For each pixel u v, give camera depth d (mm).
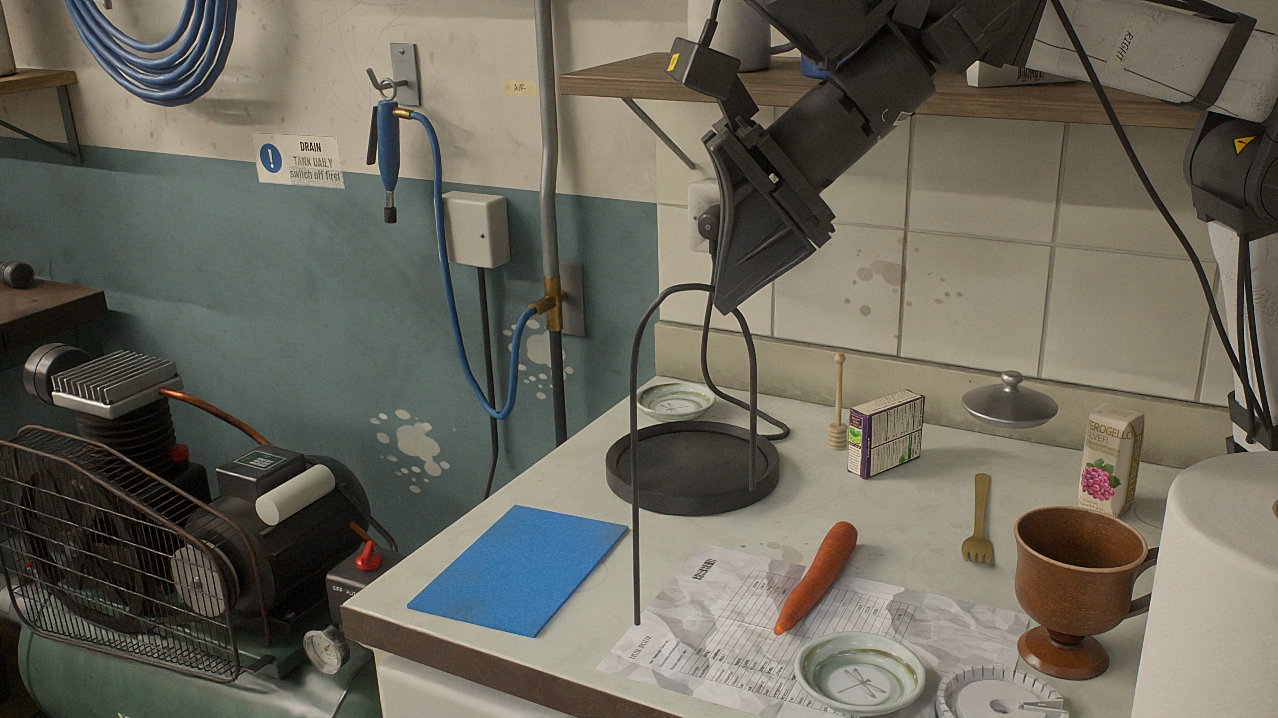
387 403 1747
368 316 1704
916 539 1068
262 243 1760
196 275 1860
